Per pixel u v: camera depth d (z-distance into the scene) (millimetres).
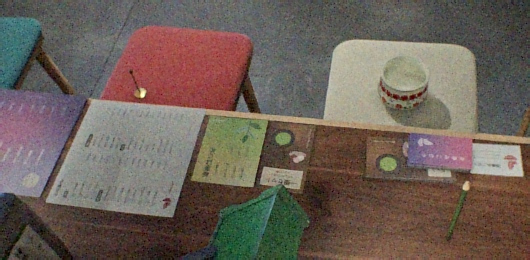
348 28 2399
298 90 2226
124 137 961
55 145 964
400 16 2410
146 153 937
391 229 814
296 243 567
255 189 876
